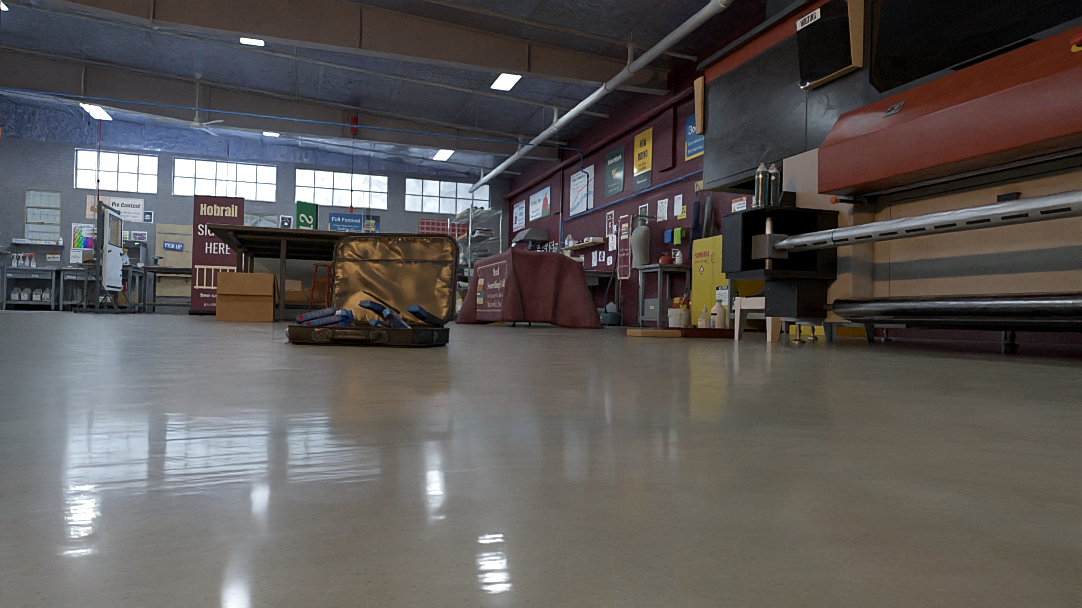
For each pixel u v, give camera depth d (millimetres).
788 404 816
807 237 2984
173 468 413
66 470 403
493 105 12664
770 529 318
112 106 12461
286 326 4661
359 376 1048
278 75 12033
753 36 4055
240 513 324
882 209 3175
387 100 12891
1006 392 1045
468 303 8902
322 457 453
